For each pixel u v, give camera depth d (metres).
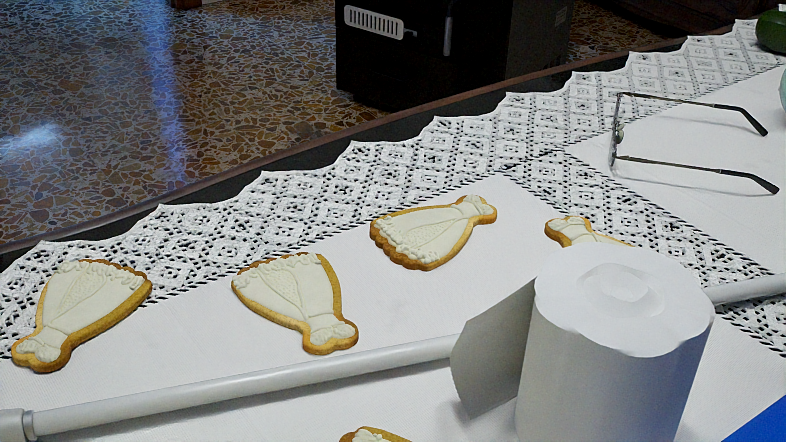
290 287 0.637
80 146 2.411
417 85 2.467
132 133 2.479
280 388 0.551
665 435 0.491
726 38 1.068
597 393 0.461
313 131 2.513
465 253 0.691
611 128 0.873
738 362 0.594
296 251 0.688
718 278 0.671
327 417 0.544
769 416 0.458
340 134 0.846
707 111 0.907
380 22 2.435
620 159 0.780
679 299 0.473
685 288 0.482
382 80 2.534
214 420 0.540
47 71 2.806
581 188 0.776
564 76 0.973
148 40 3.033
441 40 2.348
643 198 0.764
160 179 2.278
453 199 0.756
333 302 0.627
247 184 0.770
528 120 0.883
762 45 1.059
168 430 0.532
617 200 0.761
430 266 0.668
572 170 0.801
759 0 2.717
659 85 0.955
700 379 0.579
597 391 0.460
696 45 1.048
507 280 0.663
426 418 0.545
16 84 2.723
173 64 2.873
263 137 2.477
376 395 0.561
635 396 0.455
